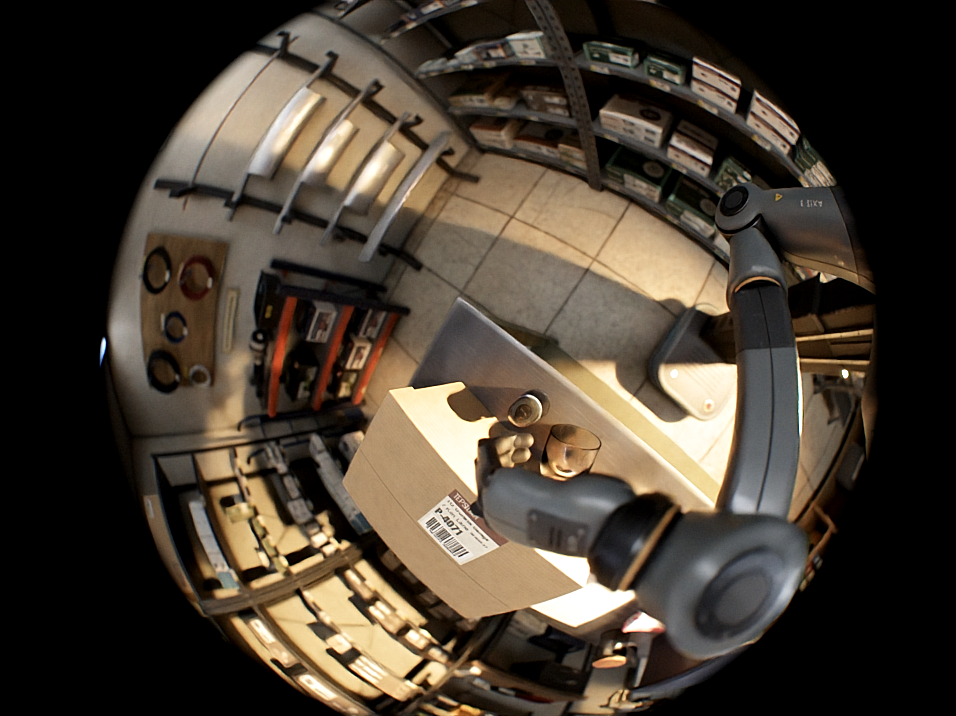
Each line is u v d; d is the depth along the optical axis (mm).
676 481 324
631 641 274
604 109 573
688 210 779
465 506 281
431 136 1254
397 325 1817
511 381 466
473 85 845
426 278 1697
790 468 53
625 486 108
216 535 363
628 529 82
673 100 449
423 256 1716
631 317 1138
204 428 921
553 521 116
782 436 69
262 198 723
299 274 1244
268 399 1134
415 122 901
